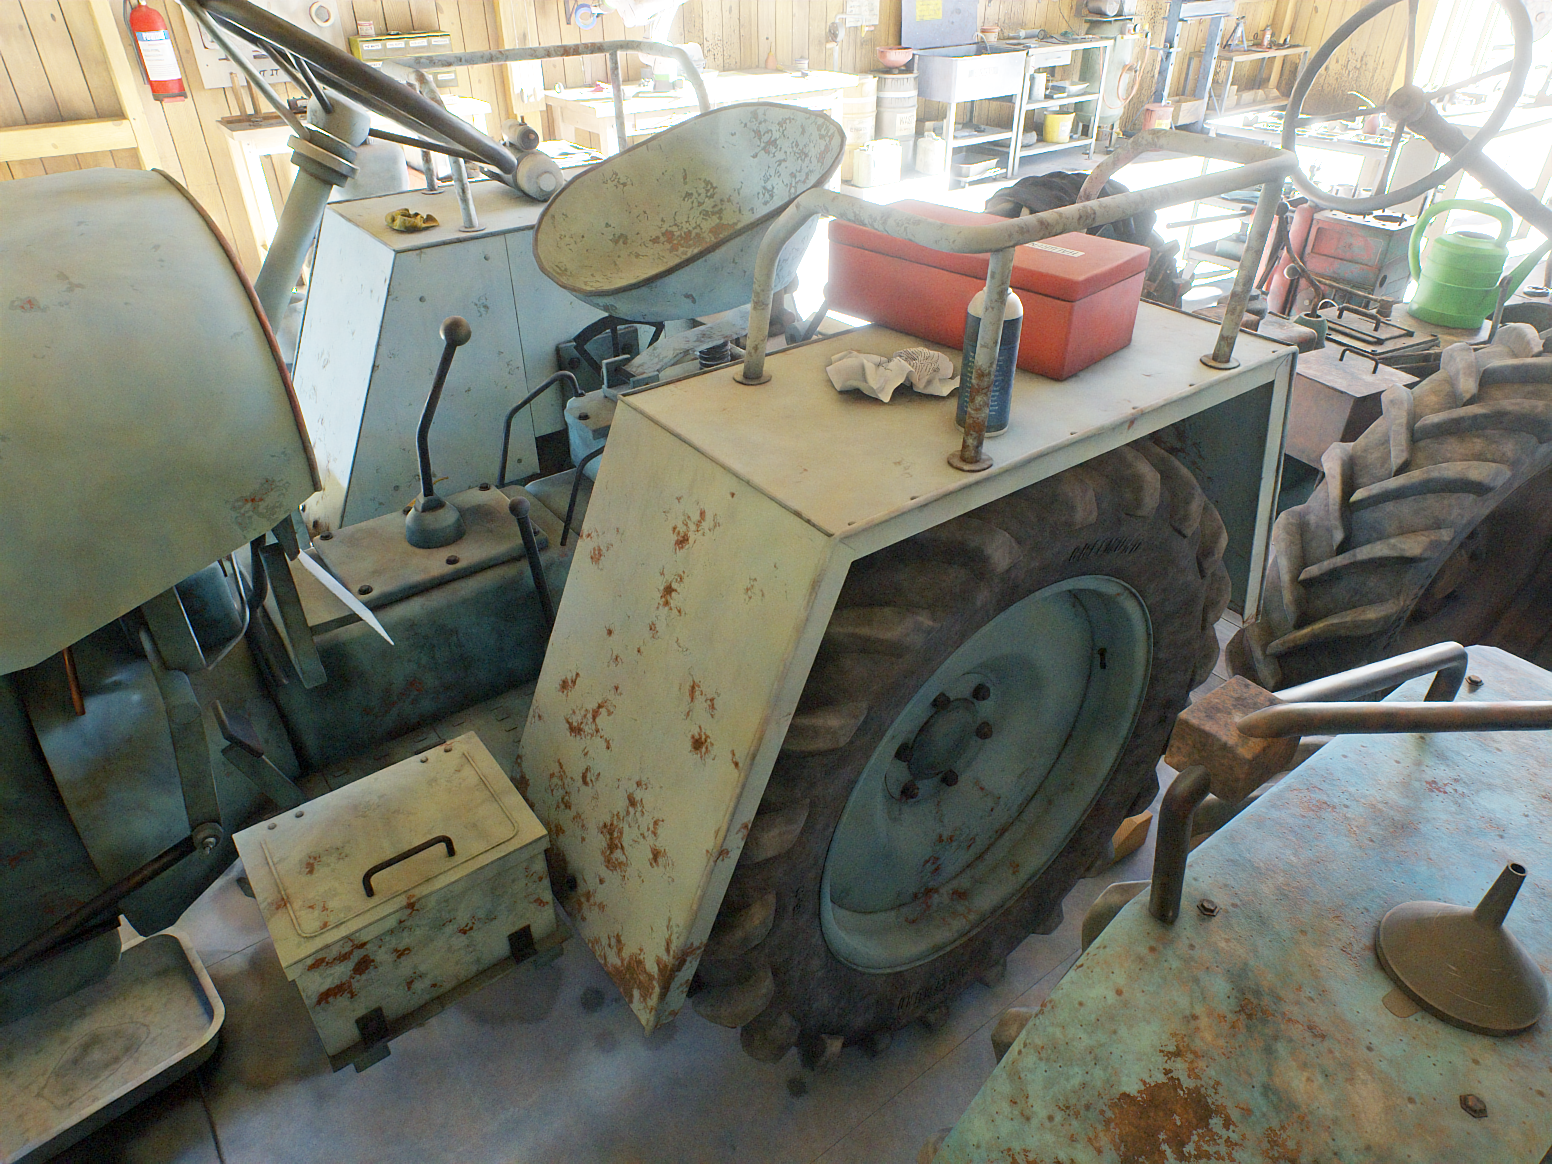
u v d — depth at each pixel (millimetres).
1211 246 5525
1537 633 2284
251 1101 1783
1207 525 1611
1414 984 734
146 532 1100
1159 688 1796
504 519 1787
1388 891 816
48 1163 1697
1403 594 1817
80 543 1068
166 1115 1763
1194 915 800
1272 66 10022
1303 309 3281
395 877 1210
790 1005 1465
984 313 1063
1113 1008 774
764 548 1114
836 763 1251
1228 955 769
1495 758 942
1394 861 841
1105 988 784
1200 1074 727
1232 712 688
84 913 1320
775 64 6668
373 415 2031
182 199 1234
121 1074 1822
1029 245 1421
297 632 1403
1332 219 3139
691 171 1953
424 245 1938
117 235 1116
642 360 1865
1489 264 2715
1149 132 1435
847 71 7192
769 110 1850
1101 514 1376
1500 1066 694
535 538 1736
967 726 1681
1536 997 718
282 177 5358
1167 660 1758
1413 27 1850
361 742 1669
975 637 1373
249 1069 1832
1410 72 1861
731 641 1151
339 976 1174
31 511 1027
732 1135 1729
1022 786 1852
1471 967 717
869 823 1568
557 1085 1804
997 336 1073
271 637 1548
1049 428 1248
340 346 2114
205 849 1369
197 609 1479
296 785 1609
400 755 1665
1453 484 1745
